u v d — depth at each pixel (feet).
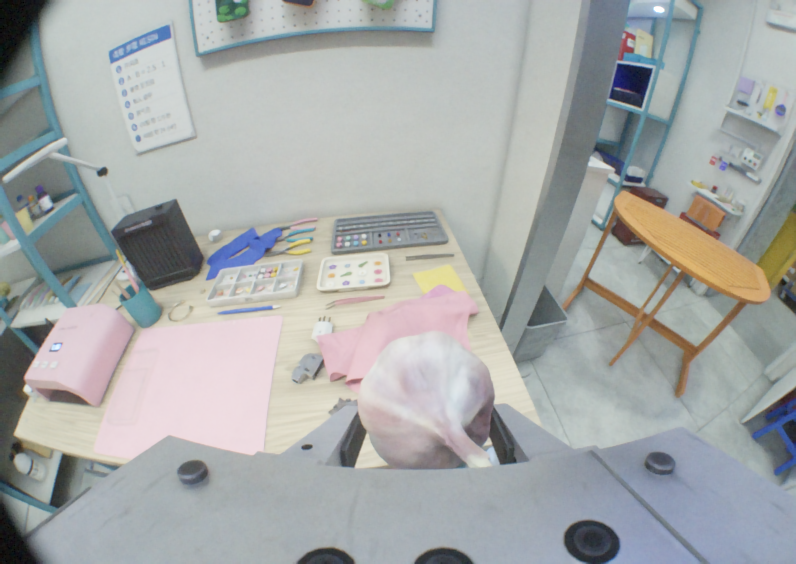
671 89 5.004
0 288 1.157
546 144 1.895
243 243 2.183
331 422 0.305
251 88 1.634
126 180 1.679
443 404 0.277
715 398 3.645
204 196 2.095
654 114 5.523
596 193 3.510
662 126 6.058
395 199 2.654
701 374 4.072
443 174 2.575
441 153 2.422
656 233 3.111
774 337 4.752
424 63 1.836
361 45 1.642
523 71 1.937
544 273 2.652
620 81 6.061
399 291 1.864
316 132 2.038
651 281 6.226
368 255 2.064
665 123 5.636
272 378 1.311
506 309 3.018
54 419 0.744
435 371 0.299
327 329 1.528
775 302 5.992
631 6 4.529
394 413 0.277
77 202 1.421
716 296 5.964
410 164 2.438
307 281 1.888
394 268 2.043
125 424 0.923
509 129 2.365
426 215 2.647
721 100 4.022
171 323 1.487
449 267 2.076
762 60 2.543
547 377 4.145
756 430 2.993
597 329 4.934
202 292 1.733
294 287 1.735
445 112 2.160
